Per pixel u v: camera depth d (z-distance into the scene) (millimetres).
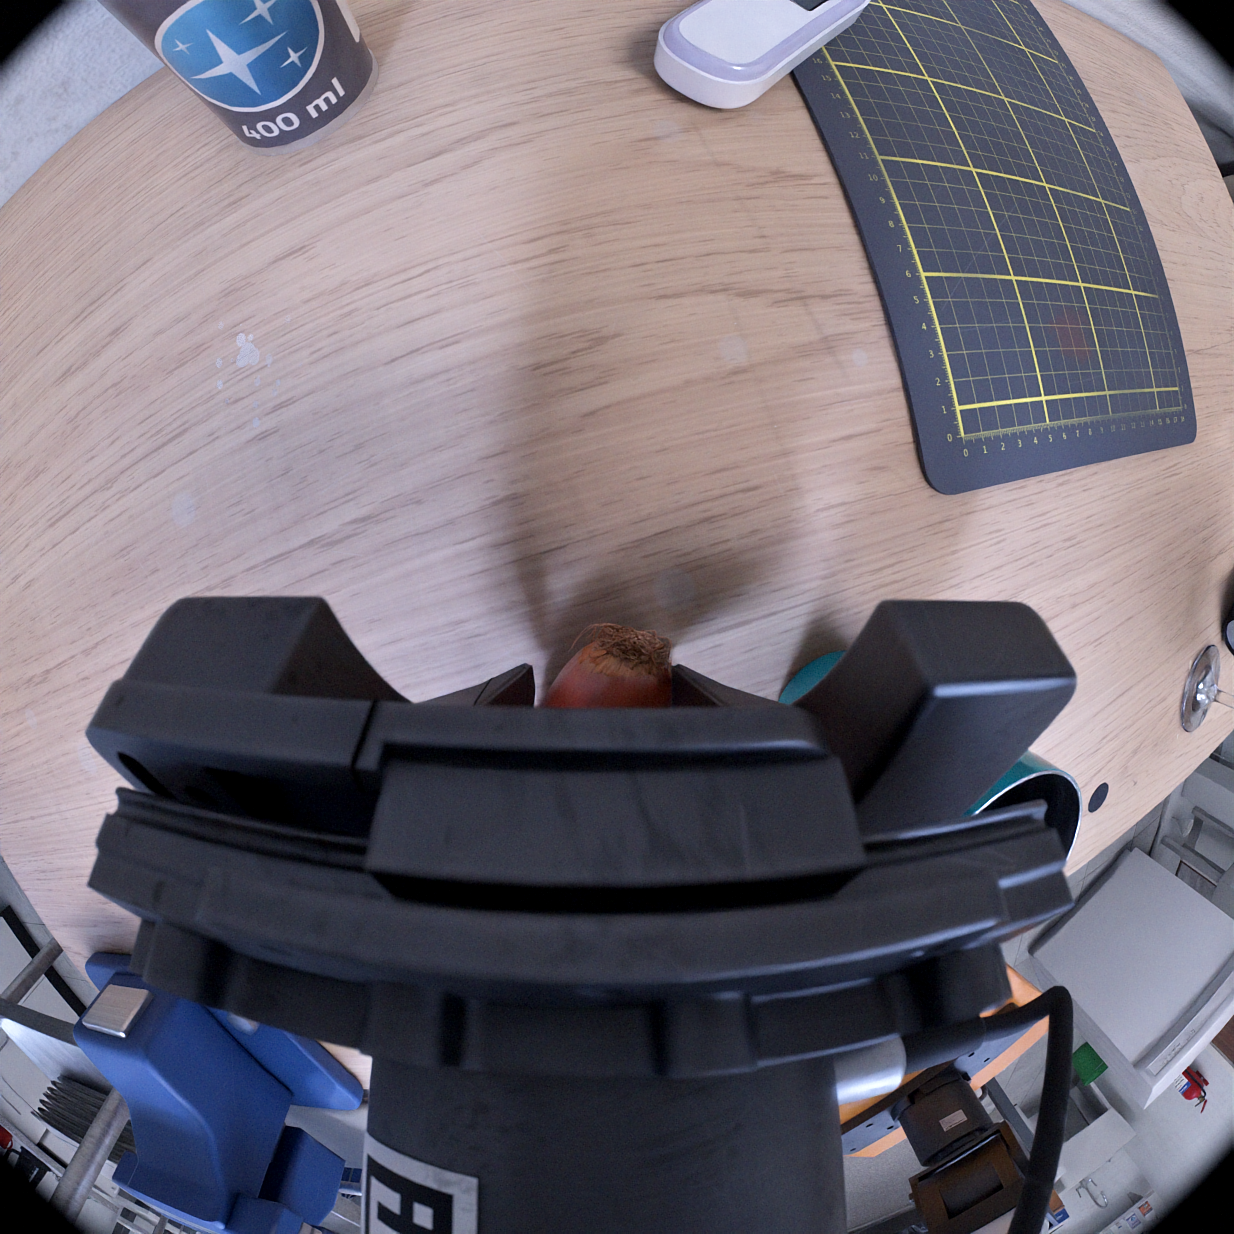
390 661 165
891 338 155
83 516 144
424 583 161
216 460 147
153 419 140
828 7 101
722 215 143
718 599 169
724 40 105
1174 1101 1045
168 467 145
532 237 141
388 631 163
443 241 139
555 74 127
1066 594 180
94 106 94
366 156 129
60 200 108
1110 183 138
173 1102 125
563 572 163
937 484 163
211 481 148
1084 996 1091
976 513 170
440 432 152
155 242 125
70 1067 225
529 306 146
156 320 132
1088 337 155
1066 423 162
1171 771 216
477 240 140
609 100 131
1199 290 154
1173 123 125
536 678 169
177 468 145
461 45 120
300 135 118
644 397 155
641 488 160
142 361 135
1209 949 795
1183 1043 631
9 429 130
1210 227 144
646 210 142
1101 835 216
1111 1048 898
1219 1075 803
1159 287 151
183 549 151
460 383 150
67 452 137
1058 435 163
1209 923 861
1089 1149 1305
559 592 165
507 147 133
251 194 127
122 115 103
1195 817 1479
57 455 137
